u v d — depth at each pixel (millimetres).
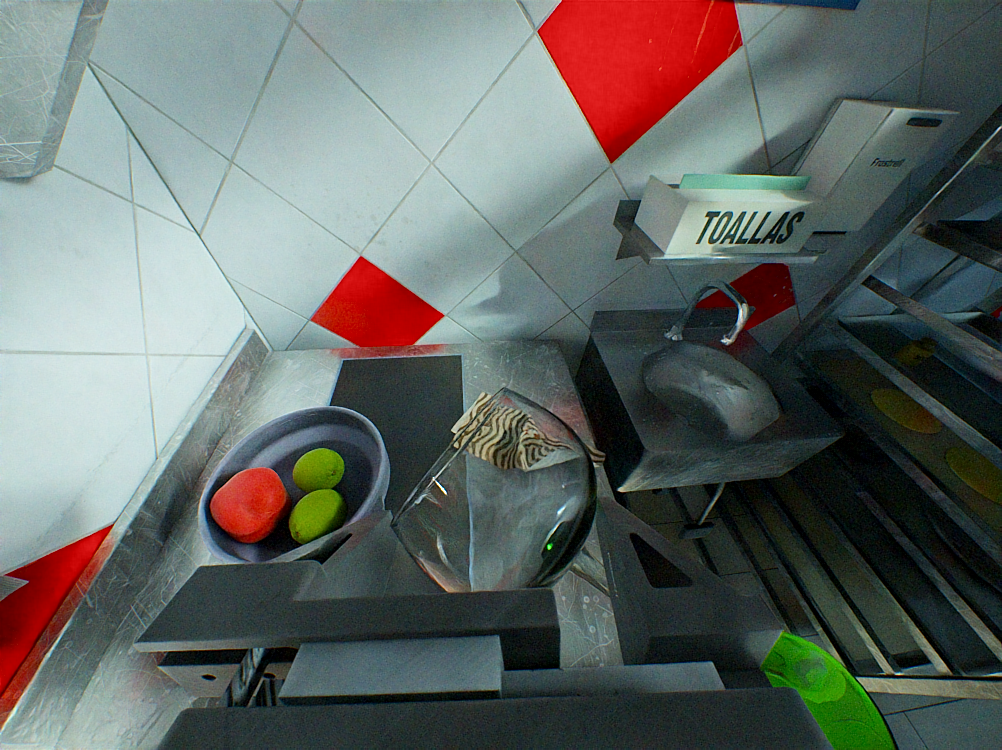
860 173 460
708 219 444
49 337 322
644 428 572
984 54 447
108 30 350
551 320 730
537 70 414
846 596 711
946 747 894
